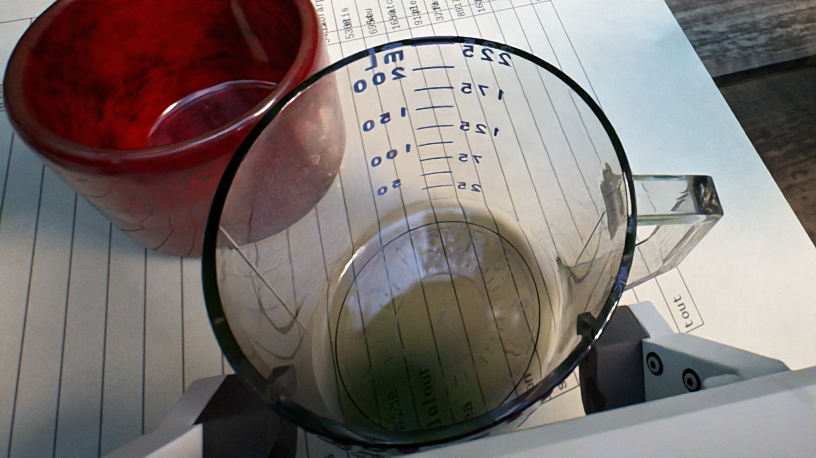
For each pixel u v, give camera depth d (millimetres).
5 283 148
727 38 250
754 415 67
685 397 72
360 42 212
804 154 220
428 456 64
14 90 122
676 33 245
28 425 133
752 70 248
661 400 72
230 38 175
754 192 205
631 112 216
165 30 163
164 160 120
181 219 137
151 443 82
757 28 258
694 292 179
